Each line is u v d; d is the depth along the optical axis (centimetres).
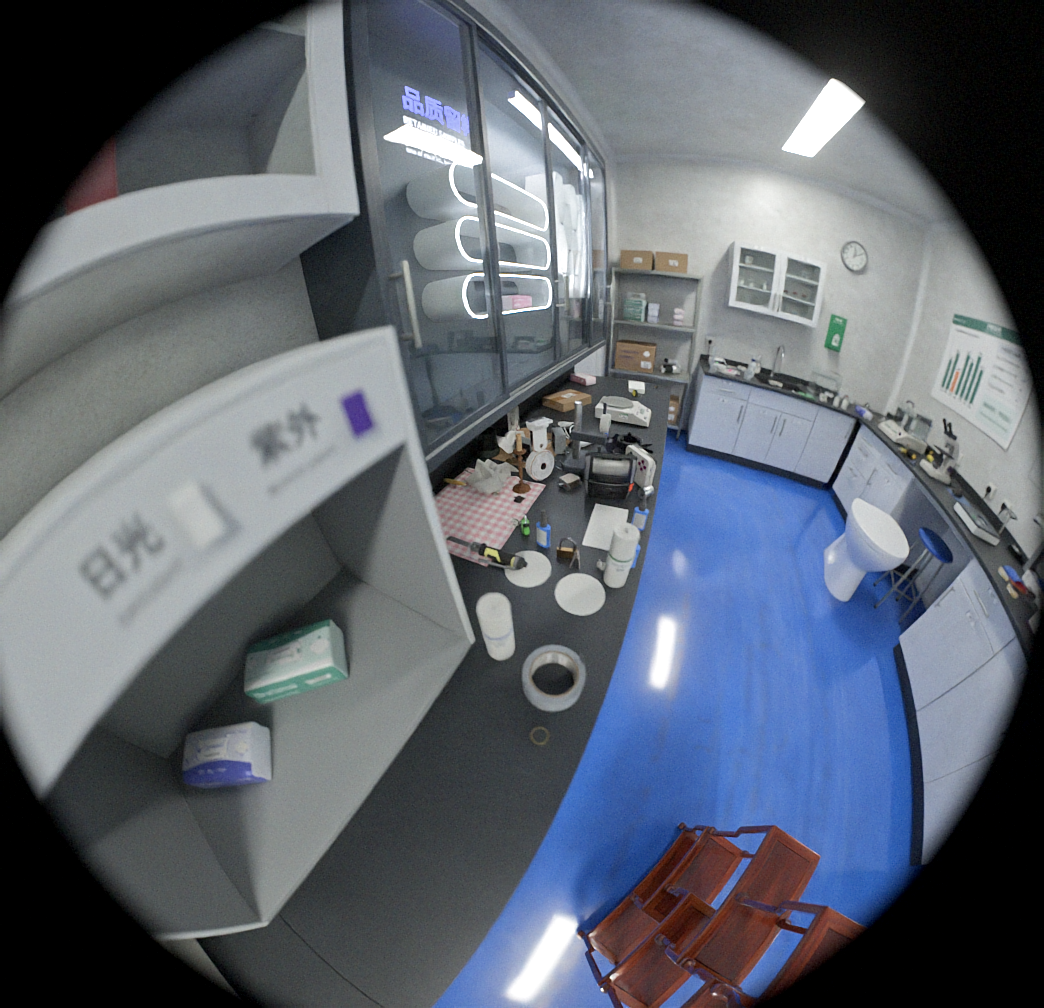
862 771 55.1
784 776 71.6
